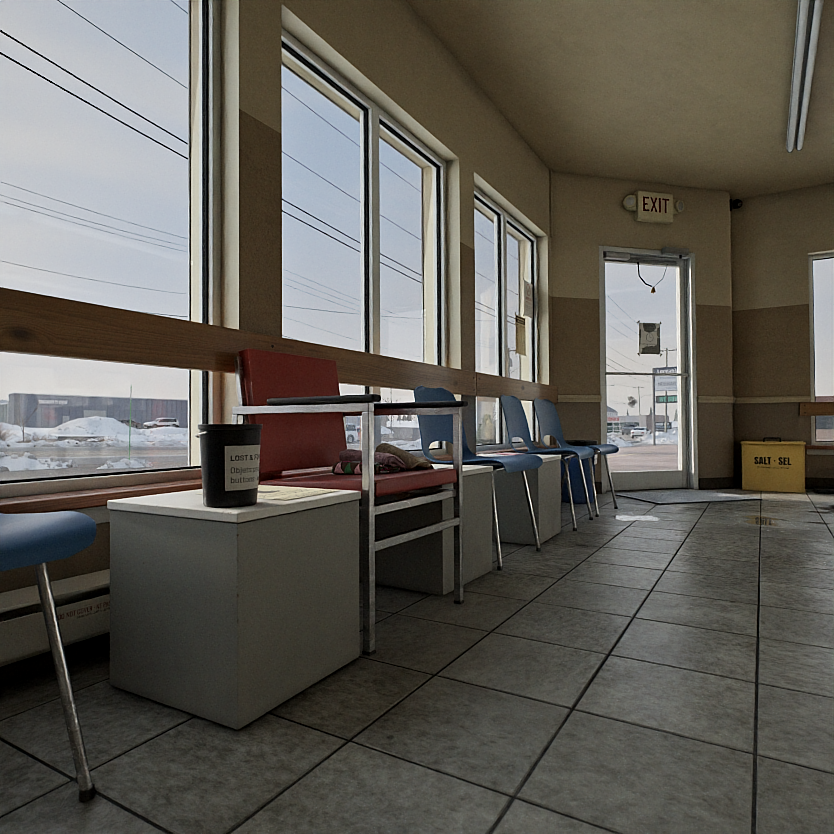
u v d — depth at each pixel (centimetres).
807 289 512.4
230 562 110.7
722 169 476.3
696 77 349.6
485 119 365.6
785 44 319.6
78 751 89.8
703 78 350.6
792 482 485.4
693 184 505.8
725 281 519.1
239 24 192.6
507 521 283.2
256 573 114.0
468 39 313.9
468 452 284.8
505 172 393.2
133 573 125.1
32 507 131.9
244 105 194.0
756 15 296.8
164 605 120.0
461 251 333.6
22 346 130.0
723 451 515.4
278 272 206.6
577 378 481.1
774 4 289.1
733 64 337.2
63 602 141.4
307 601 127.2
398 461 184.9
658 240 502.7
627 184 496.1
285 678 120.8
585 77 348.9
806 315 512.5
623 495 462.8
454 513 188.8
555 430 414.3
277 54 207.7
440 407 192.2
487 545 225.3
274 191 205.5
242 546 110.9
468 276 341.1
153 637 121.6
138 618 124.1
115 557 128.2
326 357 220.7
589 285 485.3
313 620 128.8
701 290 512.7
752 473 500.4
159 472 174.4
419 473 169.7
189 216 204.0
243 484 117.4
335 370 211.7
